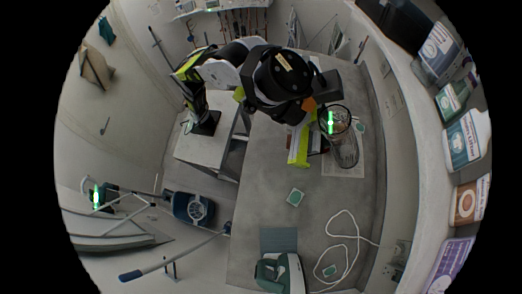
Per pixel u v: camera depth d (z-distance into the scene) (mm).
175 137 1590
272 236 500
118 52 441
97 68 257
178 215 1140
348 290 400
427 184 117
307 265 464
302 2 817
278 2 856
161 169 1425
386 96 545
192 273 423
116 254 200
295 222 521
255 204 540
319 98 189
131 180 923
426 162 126
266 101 187
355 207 533
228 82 185
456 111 93
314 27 1074
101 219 259
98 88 381
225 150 709
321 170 580
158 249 478
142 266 268
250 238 500
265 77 150
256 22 1040
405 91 174
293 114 232
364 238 475
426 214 104
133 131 951
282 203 542
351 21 815
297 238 499
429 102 164
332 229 509
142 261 298
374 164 587
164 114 1403
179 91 1519
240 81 168
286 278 303
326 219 522
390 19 171
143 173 1108
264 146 607
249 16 968
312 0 771
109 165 631
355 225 506
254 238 501
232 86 1589
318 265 462
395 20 158
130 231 394
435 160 127
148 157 1229
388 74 502
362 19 275
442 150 132
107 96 517
